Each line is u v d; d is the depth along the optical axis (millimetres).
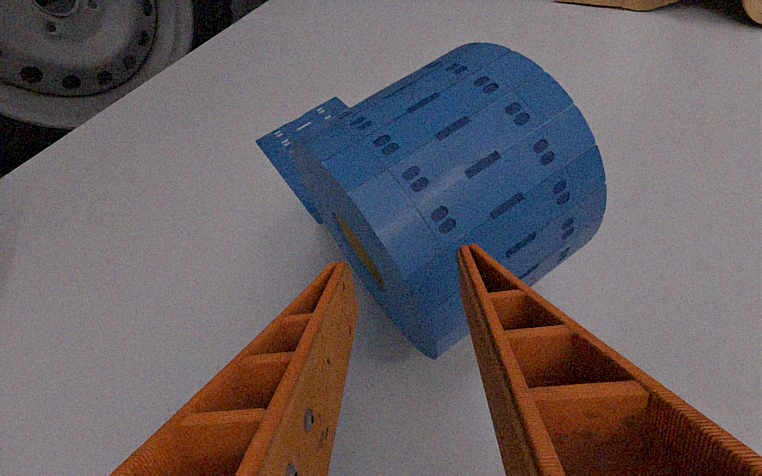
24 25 565
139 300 232
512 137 116
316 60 360
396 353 184
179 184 290
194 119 339
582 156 121
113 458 179
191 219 265
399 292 126
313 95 326
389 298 154
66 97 657
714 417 146
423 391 171
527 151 116
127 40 655
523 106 119
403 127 117
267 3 460
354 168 111
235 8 1141
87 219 286
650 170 218
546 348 54
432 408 167
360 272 189
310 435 55
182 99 364
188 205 274
